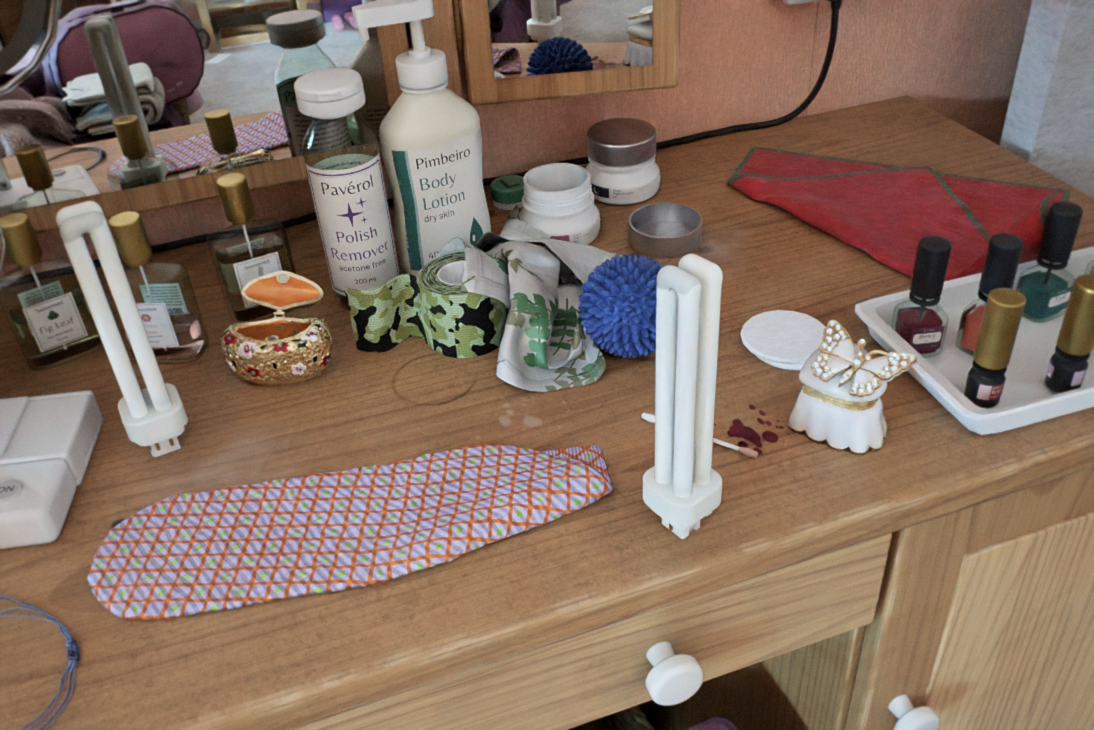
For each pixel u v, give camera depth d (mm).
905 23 946
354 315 664
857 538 542
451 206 715
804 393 577
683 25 870
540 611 493
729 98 926
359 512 549
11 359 697
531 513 529
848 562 573
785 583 563
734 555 517
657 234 783
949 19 960
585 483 541
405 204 706
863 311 645
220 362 679
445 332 657
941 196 801
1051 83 842
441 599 502
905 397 609
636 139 806
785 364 636
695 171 872
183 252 807
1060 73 839
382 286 652
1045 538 627
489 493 545
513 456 572
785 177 848
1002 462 559
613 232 794
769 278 726
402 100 677
